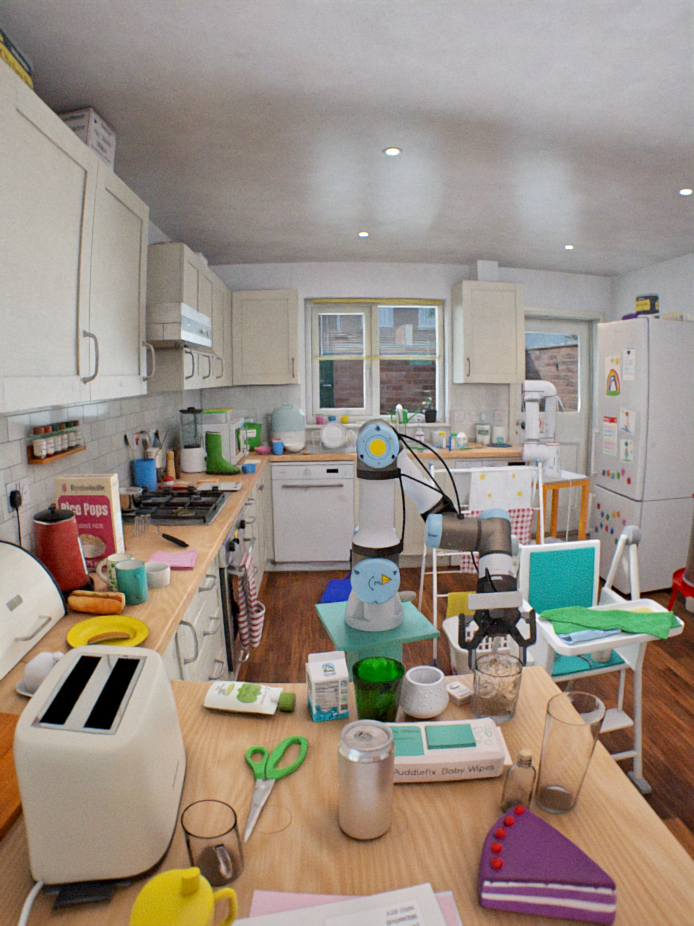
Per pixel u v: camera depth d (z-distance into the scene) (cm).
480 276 414.6
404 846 52.7
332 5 105.3
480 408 450.5
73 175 118.5
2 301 91.0
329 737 76.7
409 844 53.0
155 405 309.6
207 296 310.2
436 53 126.2
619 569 329.0
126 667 64.6
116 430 243.7
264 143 192.6
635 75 126.2
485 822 55.6
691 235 277.2
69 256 122.8
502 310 406.6
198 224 303.4
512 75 134.5
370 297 437.0
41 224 105.2
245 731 77.7
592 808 55.3
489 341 409.2
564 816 54.7
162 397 324.8
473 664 83.7
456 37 117.4
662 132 157.3
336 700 81.2
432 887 46.3
